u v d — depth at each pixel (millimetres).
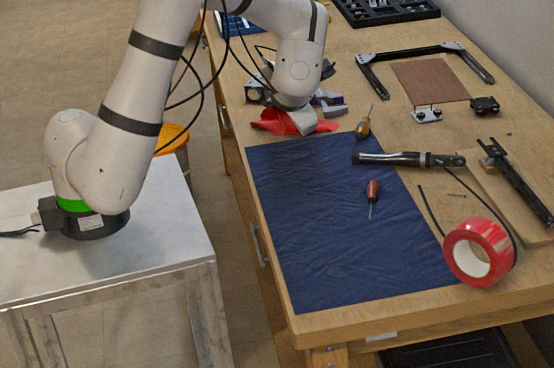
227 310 2893
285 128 2078
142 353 2732
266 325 2807
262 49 2597
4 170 3932
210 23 2850
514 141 1960
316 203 1798
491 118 2071
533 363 2254
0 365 2725
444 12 2778
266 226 1740
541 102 2143
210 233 3317
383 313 1468
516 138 1972
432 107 2150
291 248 1662
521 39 2196
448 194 1782
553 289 1503
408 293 1509
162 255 1644
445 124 2063
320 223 1730
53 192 1897
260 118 2178
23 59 5218
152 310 2925
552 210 1675
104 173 1480
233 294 2968
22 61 5189
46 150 1642
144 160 1503
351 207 1773
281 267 1611
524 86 2234
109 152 1470
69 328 2872
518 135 1984
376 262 1598
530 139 1962
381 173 1883
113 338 2809
